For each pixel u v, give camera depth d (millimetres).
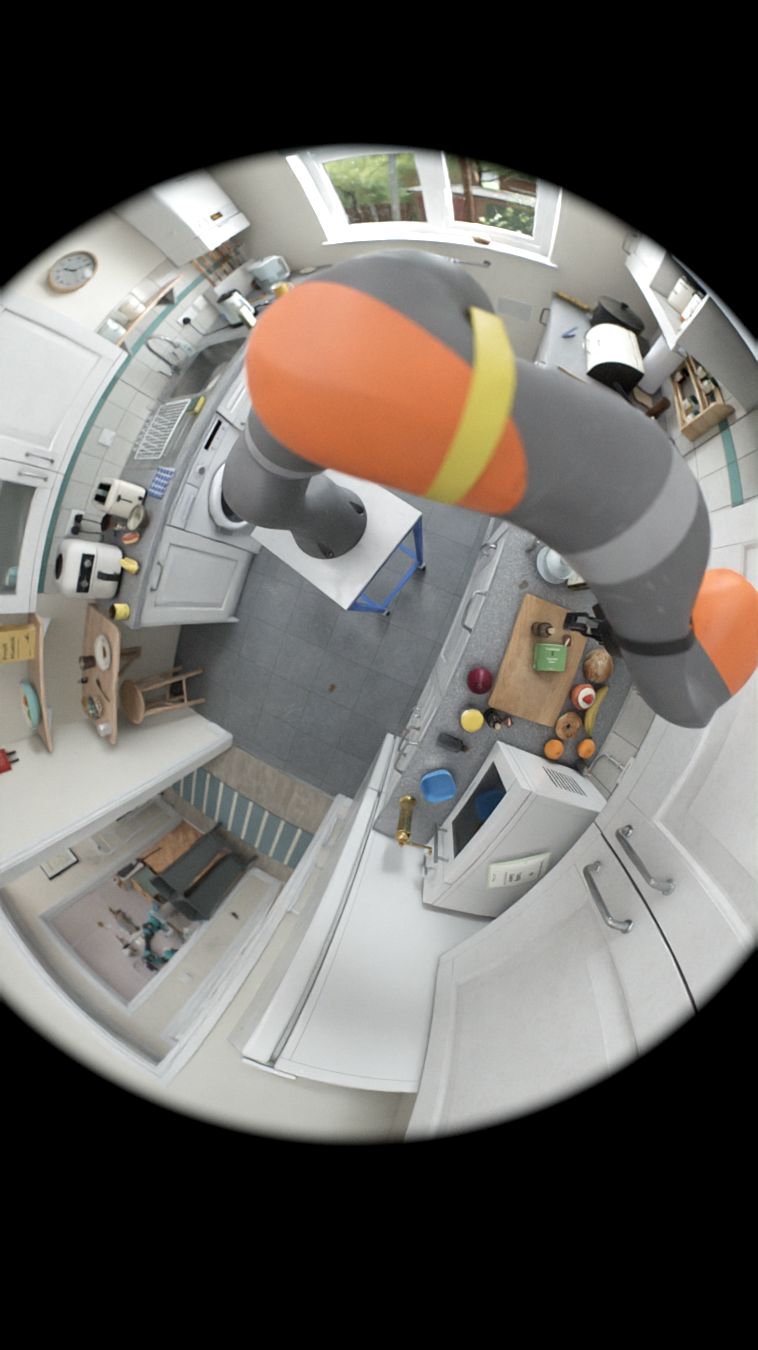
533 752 717
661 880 116
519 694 697
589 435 77
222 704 2054
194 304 625
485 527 1499
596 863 238
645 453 70
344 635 1767
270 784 2028
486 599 720
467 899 530
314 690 1851
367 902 563
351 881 635
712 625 108
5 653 626
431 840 791
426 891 586
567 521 120
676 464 66
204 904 1448
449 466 111
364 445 111
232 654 1983
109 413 755
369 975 339
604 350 365
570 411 74
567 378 73
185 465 946
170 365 812
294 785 1973
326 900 539
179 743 1695
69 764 977
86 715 1361
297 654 1855
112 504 838
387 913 537
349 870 664
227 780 2141
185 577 1289
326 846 1383
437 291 60
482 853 517
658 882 109
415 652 1674
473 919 538
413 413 90
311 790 1942
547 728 701
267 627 1890
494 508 137
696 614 125
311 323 69
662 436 64
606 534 111
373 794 1075
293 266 638
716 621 104
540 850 476
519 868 460
